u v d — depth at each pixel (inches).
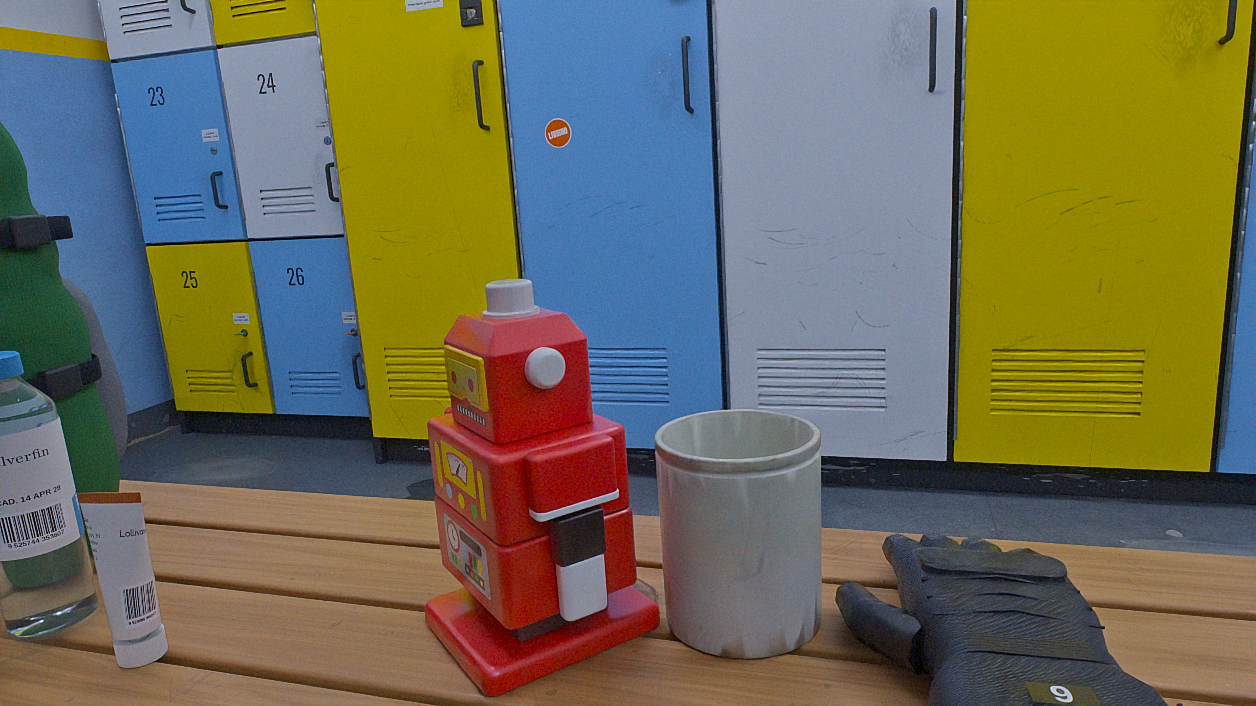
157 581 28.44
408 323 85.51
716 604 21.01
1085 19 61.73
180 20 93.31
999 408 69.86
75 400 28.91
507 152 78.19
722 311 76.03
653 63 72.01
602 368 80.17
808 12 67.35
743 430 24.11
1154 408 66.29
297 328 98.10
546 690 20.50
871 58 66.71
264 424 105.54
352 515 32.25
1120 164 63.17
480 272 81.67
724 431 24.18
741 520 20.30
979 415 70.48
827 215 70.51
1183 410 65.69
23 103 92.03
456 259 82.15
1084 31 61.92
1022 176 65.37
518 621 20.25
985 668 16.57
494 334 19.97
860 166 68.82
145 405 107.33
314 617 24.75
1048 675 16.31
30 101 92.78
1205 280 63.22
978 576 20.28
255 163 94.62
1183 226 62.85
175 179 98.53
